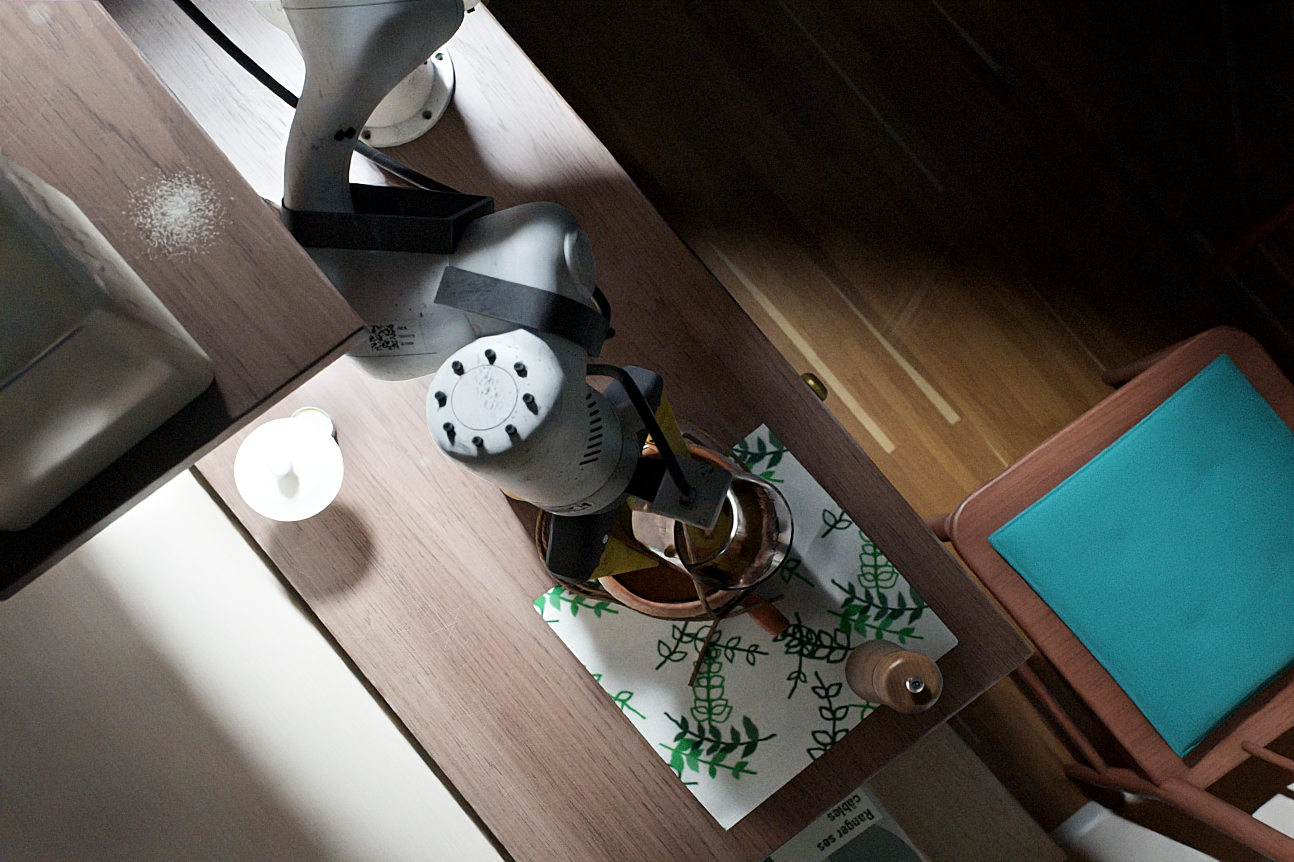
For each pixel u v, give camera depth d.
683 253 1.344
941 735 1.917
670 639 1.312
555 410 0.768
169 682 0.879
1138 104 2.225
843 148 2.221
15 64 0.744
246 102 1.357
